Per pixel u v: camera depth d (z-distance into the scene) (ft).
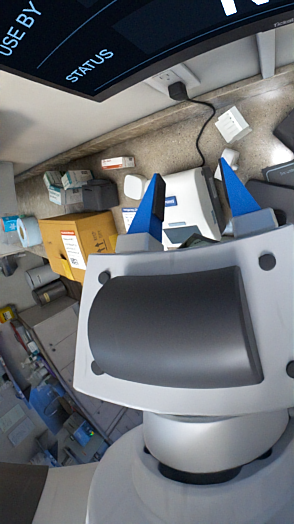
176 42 0.426
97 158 1.942
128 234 0.287
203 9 0.346
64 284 5.461
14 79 0.539
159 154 1.725
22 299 3.462
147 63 0.470
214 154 1.587
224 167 0.388
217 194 1.483
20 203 2.502
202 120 1.665
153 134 1.777
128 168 1.798
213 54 0.935
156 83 0.989
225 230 1.450
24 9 0.181
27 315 2.974
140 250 0.258
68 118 1.079
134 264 0.196
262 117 1.532
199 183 1.223
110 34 0.329
